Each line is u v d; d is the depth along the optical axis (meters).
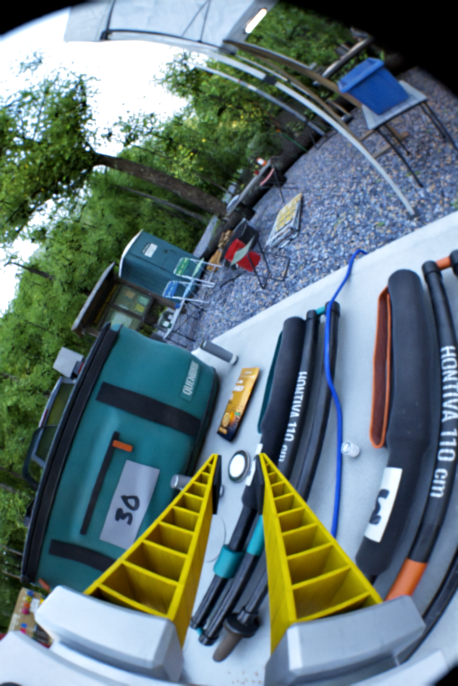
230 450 0.288
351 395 0.156
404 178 0.628
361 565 0.072
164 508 0.297
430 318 0.101
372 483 0.110
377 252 0.160
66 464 0.278
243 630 0.103
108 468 0.281
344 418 0.155
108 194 16.674
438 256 0.092
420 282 0.099
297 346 0.215
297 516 0.063
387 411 0.110
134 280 6.013
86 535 0.258
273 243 2.178
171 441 0.316
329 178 1.507
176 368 0.353
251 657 0.091
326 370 0.165
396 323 0.109
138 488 0.286
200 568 0.059
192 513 0.068
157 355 0.351
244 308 2.418
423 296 0.098
